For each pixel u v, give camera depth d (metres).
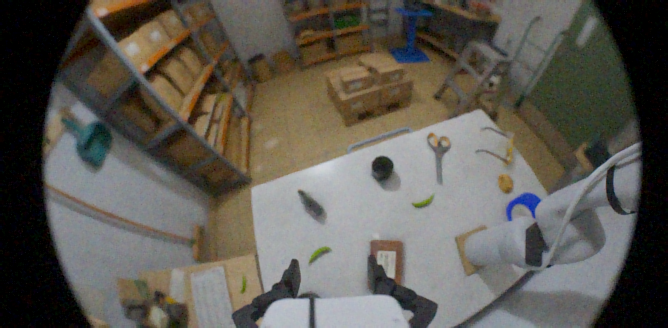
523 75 1.463
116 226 0.484
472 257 0.332
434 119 1.704
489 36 1.683
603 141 0.327
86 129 0.352
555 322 0.118
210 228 1.325
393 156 0.565
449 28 2.311
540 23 0.907
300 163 1.633
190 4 1.370
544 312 0.163
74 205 0.264
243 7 1.764
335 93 1.652
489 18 1.373
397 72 1.446
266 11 1.946
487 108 1.705
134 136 0.749
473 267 0.341
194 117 1.123
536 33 1.020
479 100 1.789
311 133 1.815
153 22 0.572
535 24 0.971
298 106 2.093
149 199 0.787
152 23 0.565
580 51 0.564
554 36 0.831
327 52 2.524
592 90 0.591
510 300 0.294
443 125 0.605
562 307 0.132
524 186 0.425
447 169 0.511
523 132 1.453
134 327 0.310
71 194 0.258
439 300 0.326
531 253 0.165
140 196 0.718
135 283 0.395
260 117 2.105
